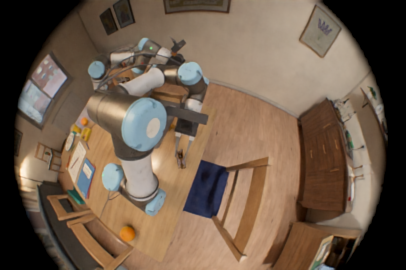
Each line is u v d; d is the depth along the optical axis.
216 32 0.823
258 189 0.301
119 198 0.370
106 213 0.330
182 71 0.209
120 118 0.092
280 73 0.987
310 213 0.795
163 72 0.226
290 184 1.072
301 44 0.451
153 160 0.445
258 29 0.595
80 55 0.710
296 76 0.868
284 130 1.381
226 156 1.222
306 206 0.736
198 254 0.784
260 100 1.589
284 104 1.419
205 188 0.657
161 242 0.310
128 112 0.091
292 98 1.219
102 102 0.100
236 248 0.235
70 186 0.906
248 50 0.919
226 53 1.085
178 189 0.404
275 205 0.985
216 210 0.603
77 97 1.171
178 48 0.255
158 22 0.741
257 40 0.736
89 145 0.462
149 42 0.245
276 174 1.133
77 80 1.006
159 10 0.548
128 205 0.363
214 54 1.159
